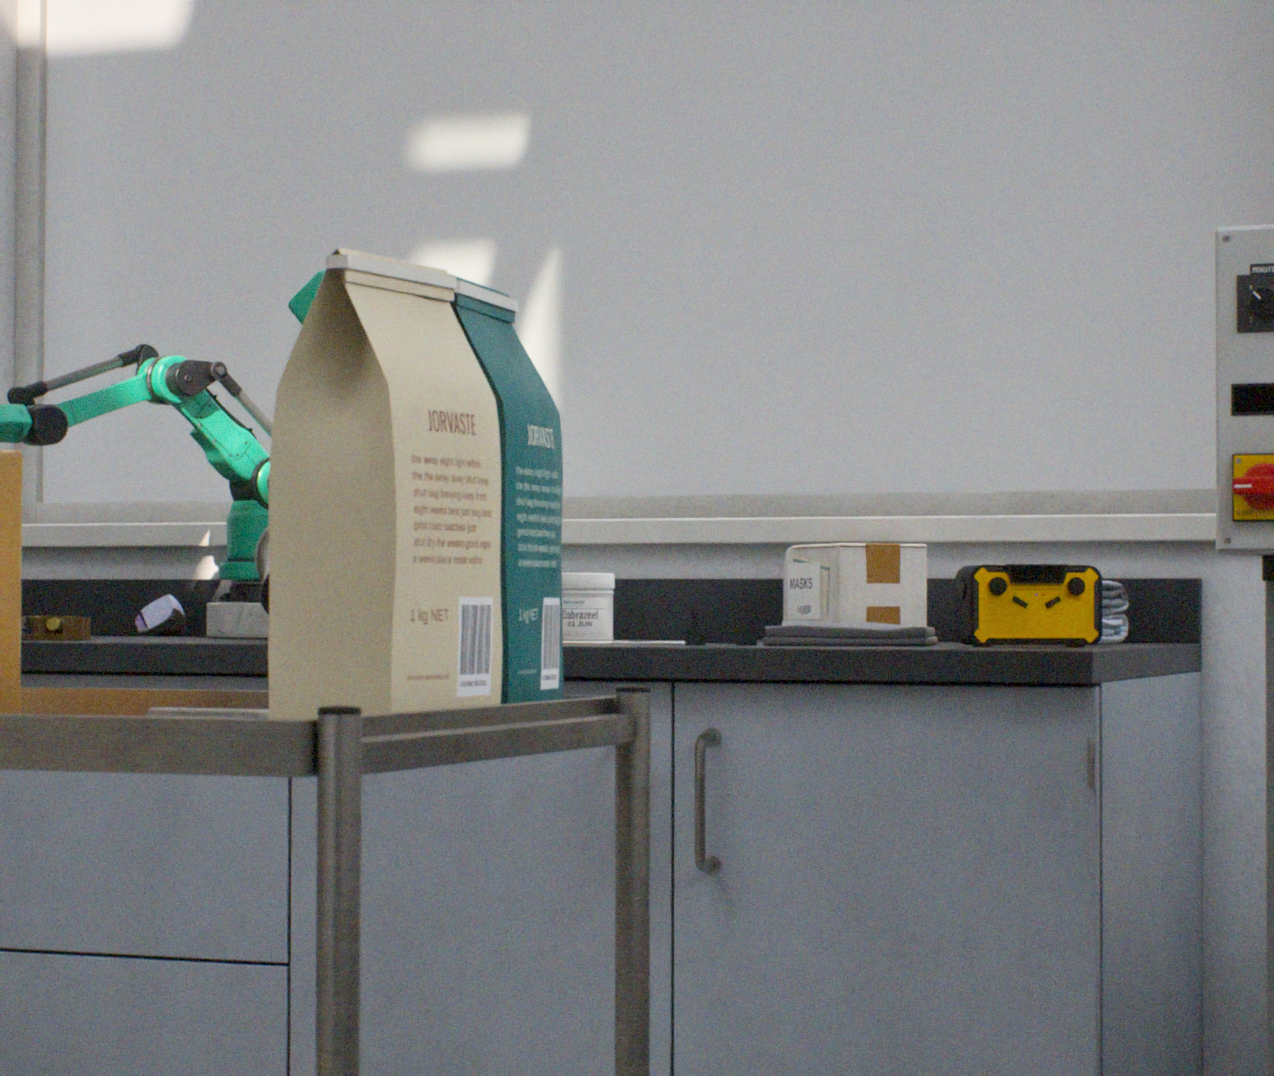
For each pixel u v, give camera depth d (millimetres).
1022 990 3092
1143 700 3291
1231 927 3606
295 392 1846
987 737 3114
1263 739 3599
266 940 3417
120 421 4357
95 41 4392
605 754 3270
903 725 3147
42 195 4408
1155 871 3345
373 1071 3362
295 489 1838
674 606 3860
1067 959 3076
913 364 3919
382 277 1864
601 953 3265
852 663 3145
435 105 4186
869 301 3944
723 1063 3209
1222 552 2769
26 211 4404
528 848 3301
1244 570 3613
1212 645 3625
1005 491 3850
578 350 4095
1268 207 3755
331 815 1647
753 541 3822
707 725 3228
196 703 2219
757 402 3997
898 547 3589
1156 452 3798
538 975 3292
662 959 3239
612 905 3262
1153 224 3808
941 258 3909
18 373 4400
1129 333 3815
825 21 3978
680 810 3236
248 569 3839
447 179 4175
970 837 3117
